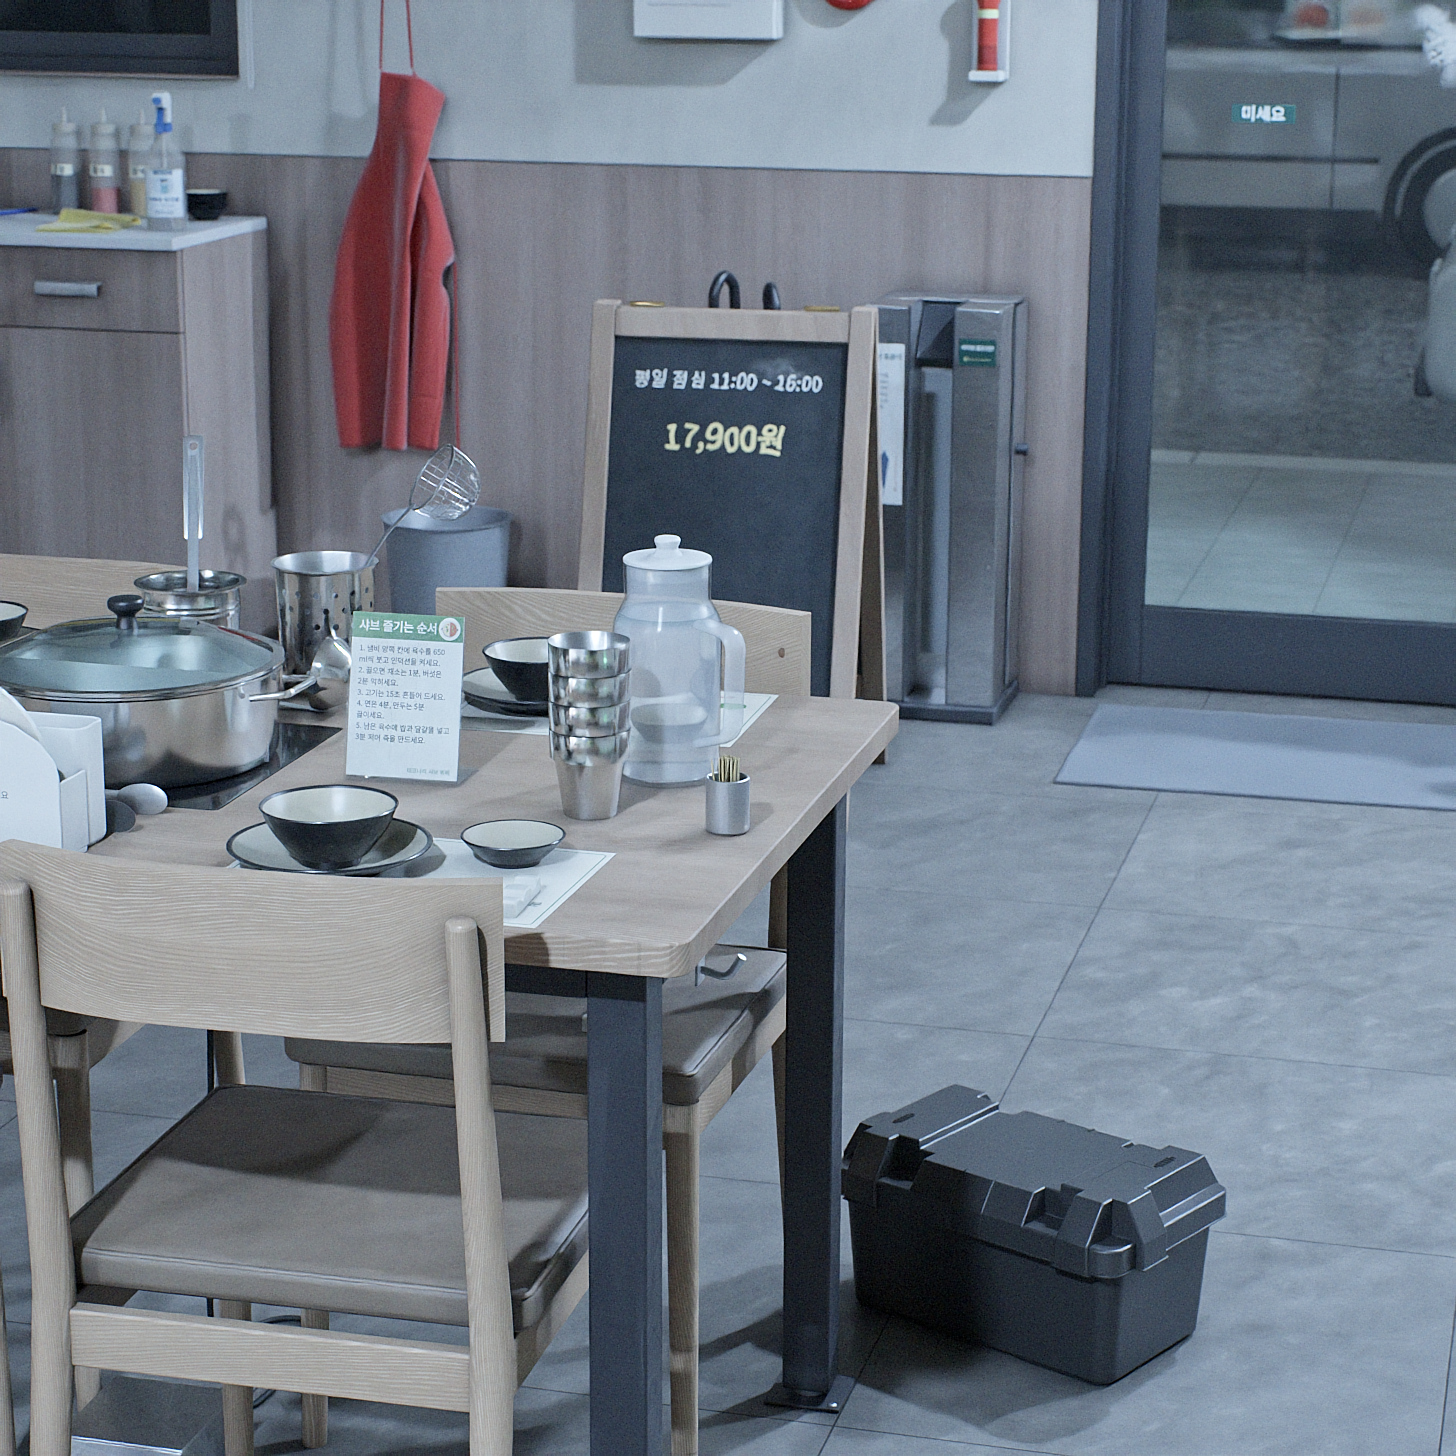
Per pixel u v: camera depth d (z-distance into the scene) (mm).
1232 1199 3844
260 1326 2552
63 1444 2595
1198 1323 3509
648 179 6238
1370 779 5667
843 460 5326
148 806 2795
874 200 6133
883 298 6027
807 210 6171
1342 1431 3263
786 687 3311
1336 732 5986
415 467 6508
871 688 5691
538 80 6246
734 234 6220
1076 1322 3349
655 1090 2574
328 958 2401
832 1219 3270
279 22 6354
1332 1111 4126
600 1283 2599
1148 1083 4219
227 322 6306
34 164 6563
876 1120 3528
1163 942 4790
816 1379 3309
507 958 2500
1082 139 6004
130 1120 4072
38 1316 2577
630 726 2797
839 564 5326
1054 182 6037
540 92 6251
